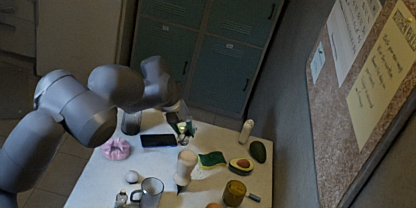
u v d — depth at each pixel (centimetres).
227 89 304.8
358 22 115.2
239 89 303.3
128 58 320.8
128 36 298.2
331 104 119.4
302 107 159.1
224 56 289.5
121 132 173.7
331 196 100.8
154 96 132.9
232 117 320.1
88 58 286.2
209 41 284.5
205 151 176.3
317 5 180.7
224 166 171.4
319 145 120.1
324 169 110.7
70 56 287.4
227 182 165.4
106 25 269.5
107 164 158.5
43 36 281.2
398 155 79.2
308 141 139.4
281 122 188.6
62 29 275.9
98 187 149.3
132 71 110.5
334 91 119.9
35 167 94.2
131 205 146.5
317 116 129.6
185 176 149.9
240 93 305.2
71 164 250.0
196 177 163.7
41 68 296.8
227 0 266.0
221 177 166.8
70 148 259.6
